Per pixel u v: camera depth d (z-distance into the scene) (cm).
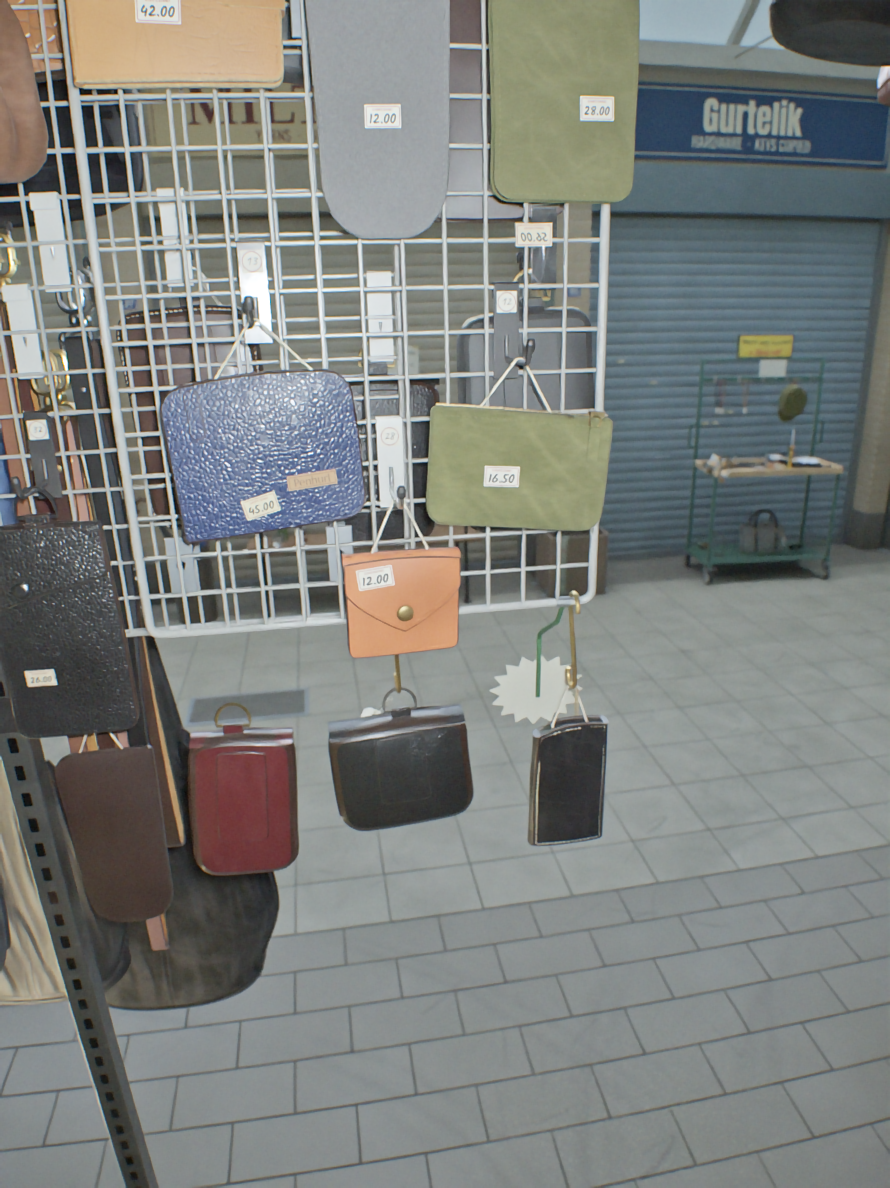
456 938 242.5
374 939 242.9
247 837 65.6
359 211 44.0
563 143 44.4
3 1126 183.1
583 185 45.5
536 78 42.9
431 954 236.5
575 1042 205.6
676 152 501.5
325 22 40.5
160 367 54.2
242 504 47.6
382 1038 208.4
